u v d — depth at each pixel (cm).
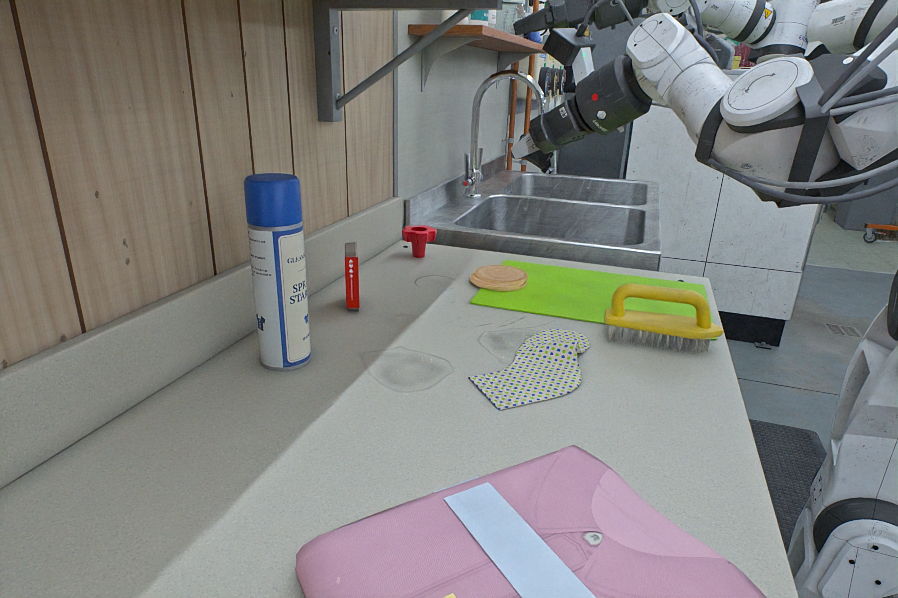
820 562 83.3
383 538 42.9
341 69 101.6
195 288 72.1
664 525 45.0
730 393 71.5
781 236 275.1
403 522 44.4
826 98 46.6
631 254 124.3
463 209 156.6
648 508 46.7
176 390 68.3
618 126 82.2
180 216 70.4
